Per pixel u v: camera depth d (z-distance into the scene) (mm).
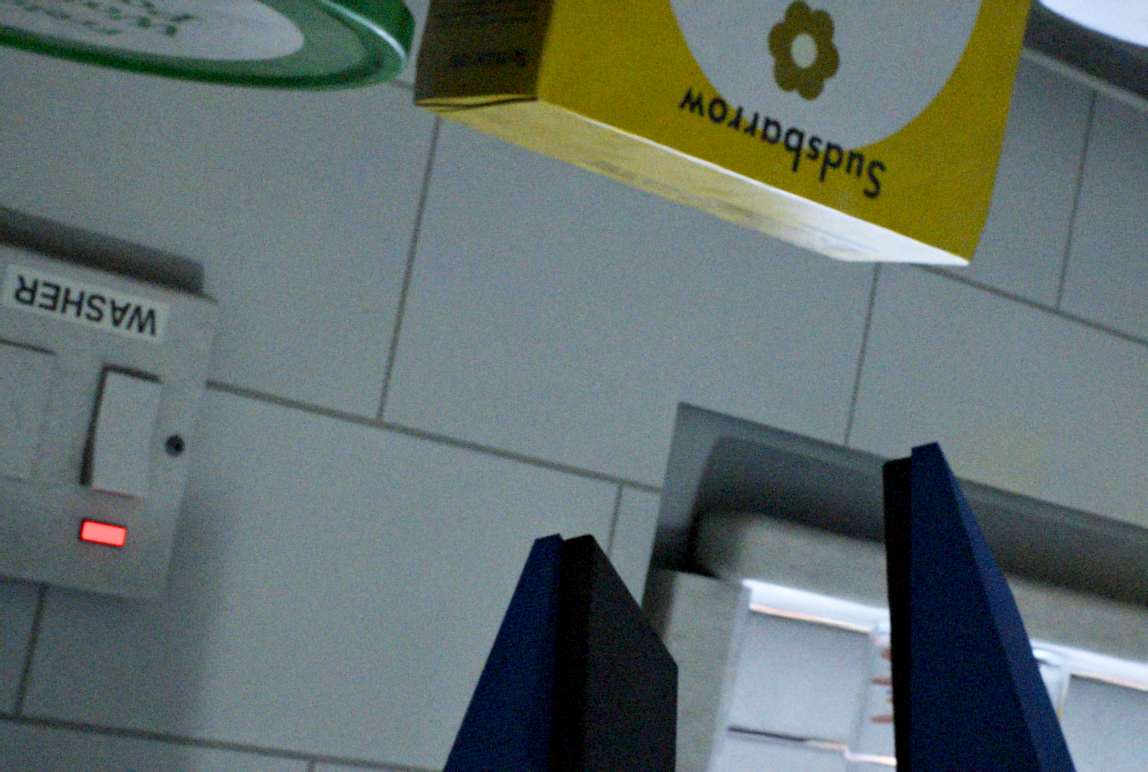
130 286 715
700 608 868
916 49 643
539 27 574
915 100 644
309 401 771
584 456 842
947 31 650
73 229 716
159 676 742
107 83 721
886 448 935
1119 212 1015
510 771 146
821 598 892
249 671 762
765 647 1200
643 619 165
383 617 793
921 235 649
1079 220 999
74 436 706
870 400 928
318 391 772
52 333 700
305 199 766
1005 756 132
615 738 155
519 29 578
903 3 639
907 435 942
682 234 865
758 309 890
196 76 612
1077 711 1352
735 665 887
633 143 597
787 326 899
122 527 716
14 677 712
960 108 655
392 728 797
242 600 759
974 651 139
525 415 825
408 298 792
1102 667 1120
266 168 756
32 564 700
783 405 900
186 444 729
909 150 644
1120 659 999
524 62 575
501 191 814
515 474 823
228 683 757
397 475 793
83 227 718
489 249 812
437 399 802
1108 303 1013
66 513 706
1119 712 1375
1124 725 1378
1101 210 1008
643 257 854
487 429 815
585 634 155
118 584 718
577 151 619
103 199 722
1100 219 1007
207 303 732
